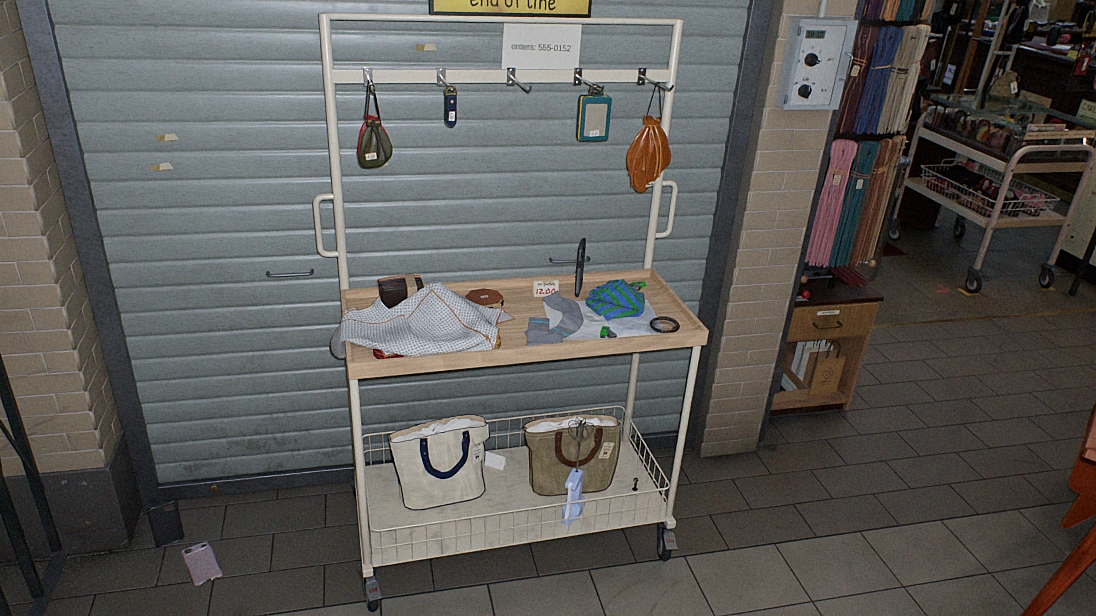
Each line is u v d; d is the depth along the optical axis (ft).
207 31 6.251
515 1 6.180
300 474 8.405
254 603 7.115
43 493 7.091
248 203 6.967
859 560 7.985
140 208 6.789
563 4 6.287
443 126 7.031
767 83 7.286
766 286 8.342
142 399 7.626
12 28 5.724
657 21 6.555
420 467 7.297
